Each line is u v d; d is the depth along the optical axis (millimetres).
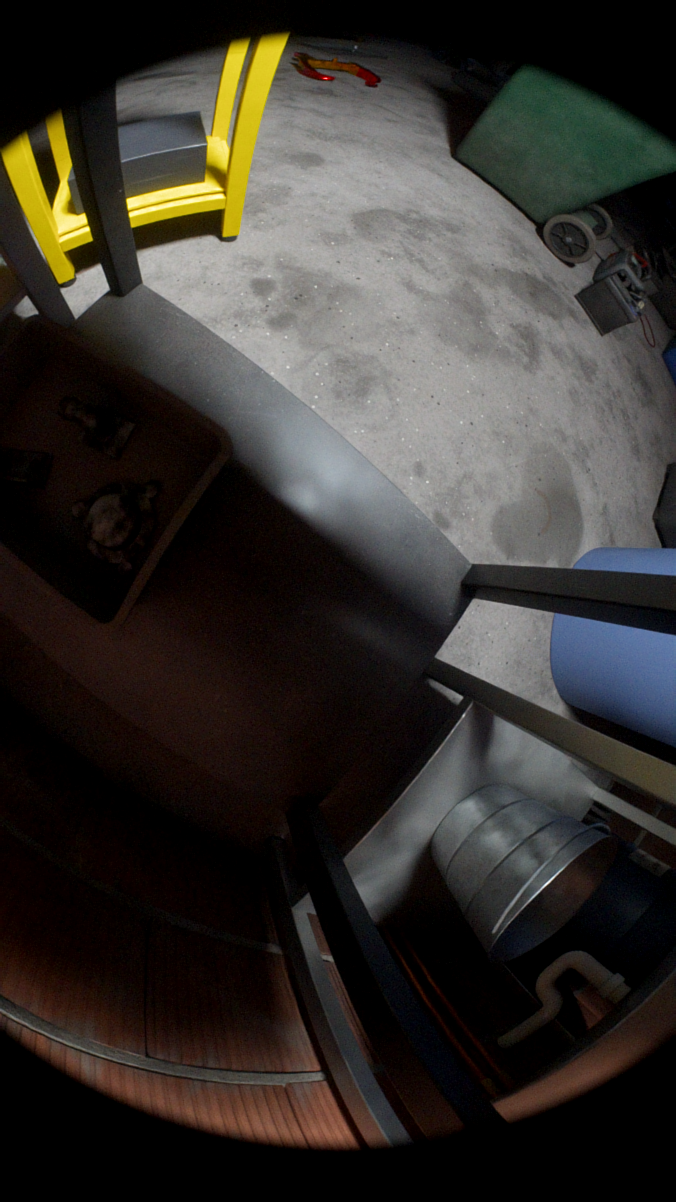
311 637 419
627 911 429
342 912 243
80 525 324
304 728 425
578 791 630
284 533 399
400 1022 122
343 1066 150
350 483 417
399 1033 112
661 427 979
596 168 338
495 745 520
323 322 575
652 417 951
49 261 307
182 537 366
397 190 582
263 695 407
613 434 854
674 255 1052
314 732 429
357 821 684
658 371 989
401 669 458
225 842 589
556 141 323
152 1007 164
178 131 206
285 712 416
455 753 495
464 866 401
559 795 605
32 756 396
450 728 494
